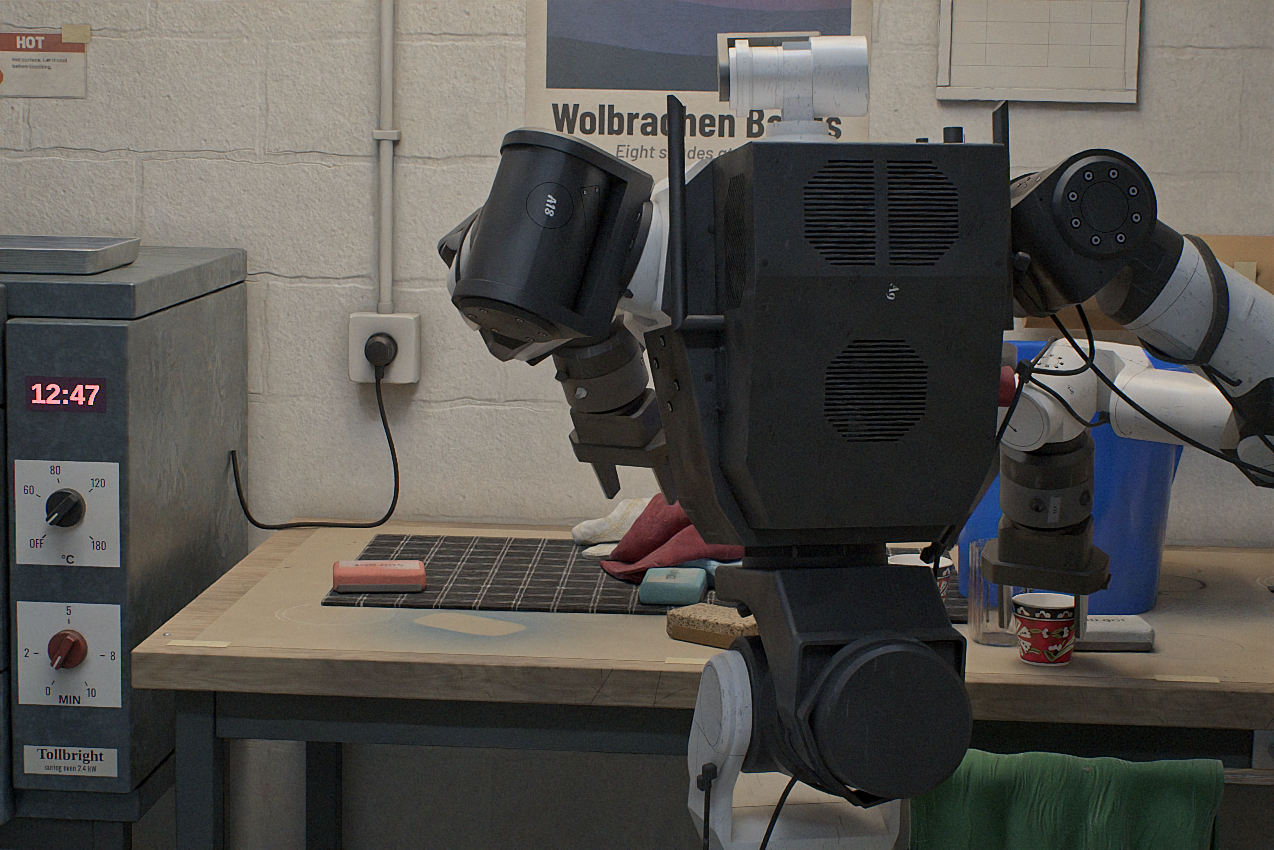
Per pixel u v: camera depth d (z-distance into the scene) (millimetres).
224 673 2486
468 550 3006
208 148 3184
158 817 3311
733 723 2010
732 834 2086
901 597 1955
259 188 3186
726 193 1946
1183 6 3067
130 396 2651
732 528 1986
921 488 1940
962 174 1910
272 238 3193
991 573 2454
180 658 2488
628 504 3011
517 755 3261
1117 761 2371
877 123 3115
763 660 2016
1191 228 3103
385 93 3132
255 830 3303
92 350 2636
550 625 2632
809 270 1881
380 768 3278
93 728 2693
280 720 2546
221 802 2590
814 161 1884
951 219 1907
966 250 1909
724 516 1985
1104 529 2693
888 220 2016
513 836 3277
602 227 2023
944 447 1936
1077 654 2544
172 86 3176
